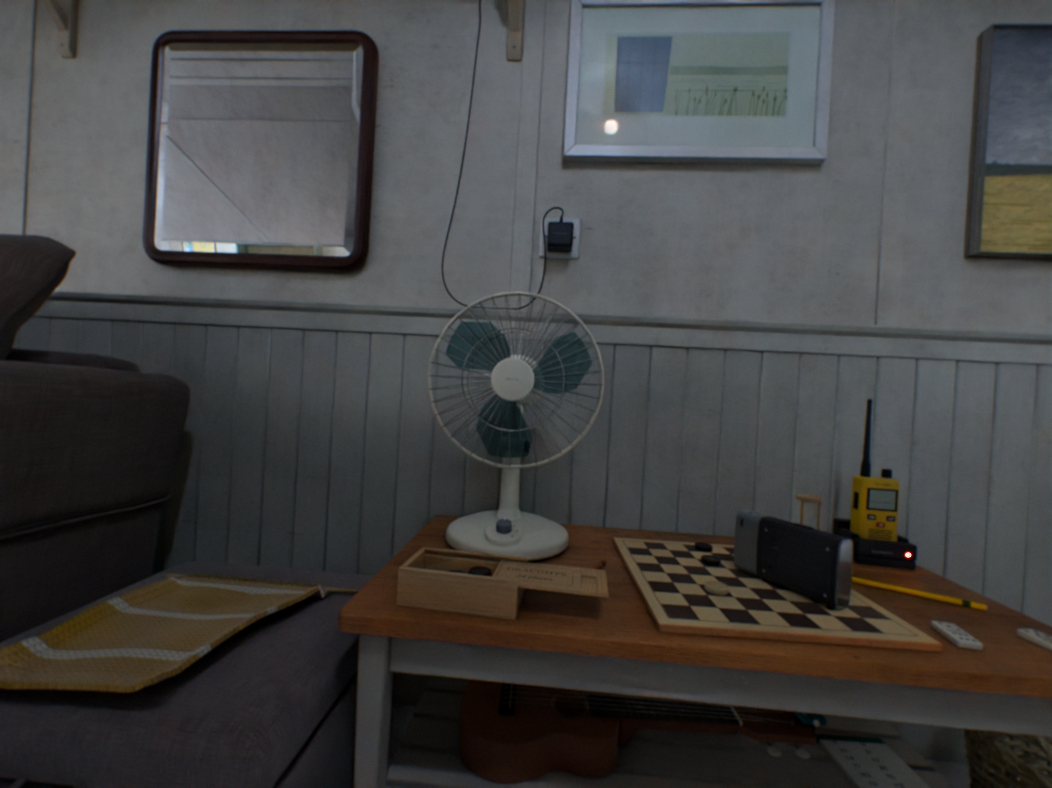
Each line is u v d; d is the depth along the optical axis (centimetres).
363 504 97.0
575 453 93.9
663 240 93.4
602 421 93.5
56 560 70.1
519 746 60.7
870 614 53.8
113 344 100.9
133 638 51.1
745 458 91.5
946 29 89.6
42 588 68.7
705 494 92.1
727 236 92.5
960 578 88.8
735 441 91.7
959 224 89.5
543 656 49.8
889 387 89.6
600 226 94.3
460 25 96.2
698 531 92.2
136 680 43.0
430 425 96.0
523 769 60.9
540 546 67.5
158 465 84.3
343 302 95.4
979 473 88.6
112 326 101.2
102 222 101.8
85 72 102.0
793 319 91.6
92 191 102.0
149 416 79.9
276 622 59.2
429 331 95.4
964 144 89.4
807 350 90.3
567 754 63.1
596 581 52.2
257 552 98.7
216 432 99.2
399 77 97.1
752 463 91.5
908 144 89.5
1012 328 88.8
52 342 101.8
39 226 102.9
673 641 46.8
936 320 89.8
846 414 90.2
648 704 69.3
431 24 96.6
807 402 90.7
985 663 46.0
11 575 64.3
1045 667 45.8
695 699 48.7
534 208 94.8
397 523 96.5
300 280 98.7
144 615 56.5
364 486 97.0
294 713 46.1
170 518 100.0
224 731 41.8
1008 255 86.8
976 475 88.6
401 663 50.9
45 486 65.7
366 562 96.9
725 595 56.9
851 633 48.8
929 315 89.9
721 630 48.4
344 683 56.9
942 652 47.7
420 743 66.8
